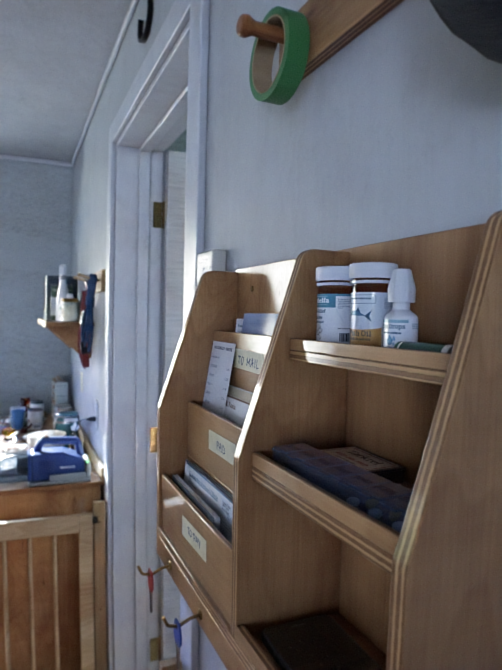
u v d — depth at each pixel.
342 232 0.506
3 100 2.155
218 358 0.687
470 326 0.265
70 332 2.187
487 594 0.275
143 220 1.724
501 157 0.336
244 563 0.449
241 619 0.449
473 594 0.270
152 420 1.774
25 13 1.506
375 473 0.391
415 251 0.404
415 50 0.410
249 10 0.713
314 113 0.554
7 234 2.953
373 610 0.446
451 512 0.260
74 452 1.900
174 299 1.750
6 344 2.973
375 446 0.448
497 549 0.277
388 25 0.440
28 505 1.772
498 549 0.277
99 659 1.749
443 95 0.383
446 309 0.374
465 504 0.264
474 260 0.350
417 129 0.409
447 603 0.262
